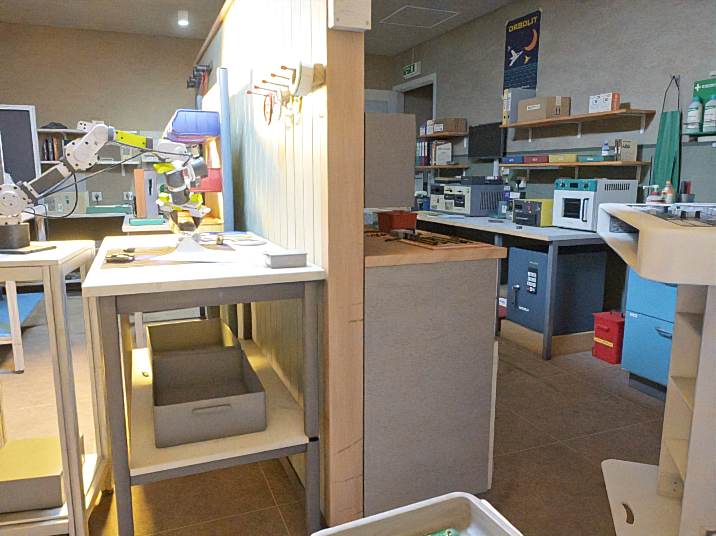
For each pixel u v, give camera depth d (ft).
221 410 4.837
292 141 5.526
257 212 7.409
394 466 5.312
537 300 11.055
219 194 8.477
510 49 14.543
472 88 16.279
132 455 4.635
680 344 5.802
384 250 5.191
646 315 8.679
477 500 1.535
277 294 4.653
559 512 5.869
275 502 6.049
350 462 5.101
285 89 5.263
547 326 10.498
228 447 4.770
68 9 15.021
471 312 5.356
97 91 17.484
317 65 4.415
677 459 5.536
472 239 16.785
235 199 8.986
